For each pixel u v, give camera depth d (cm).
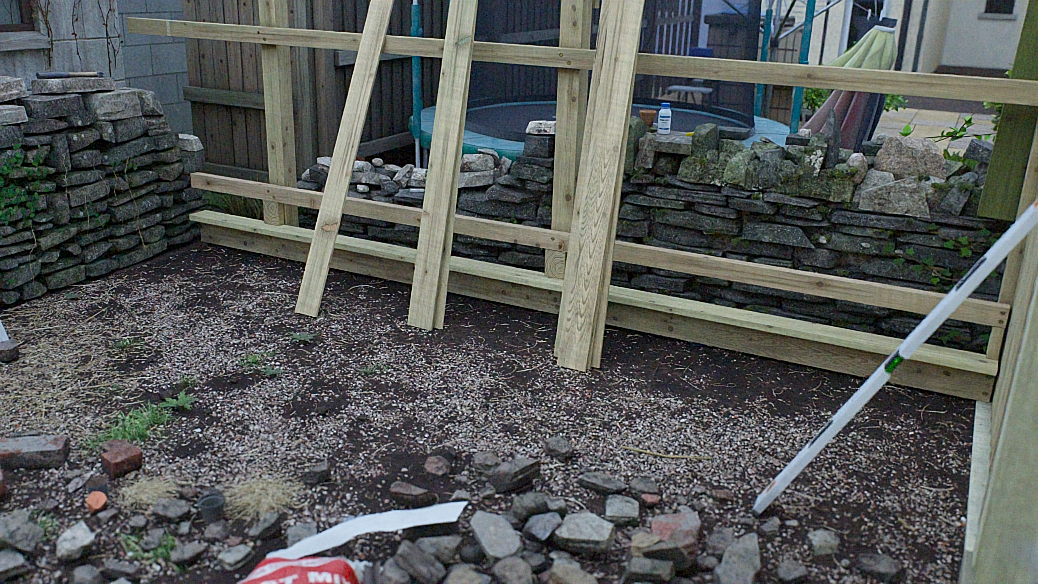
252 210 540.3
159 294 433.9
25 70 443.6
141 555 243.4
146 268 470.0
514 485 276.5
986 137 385.7
